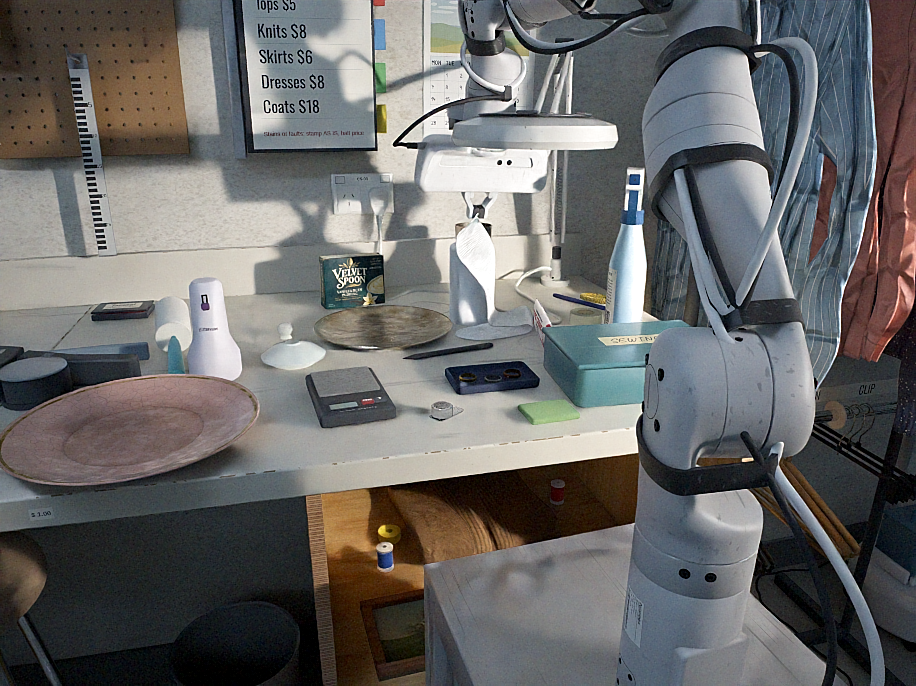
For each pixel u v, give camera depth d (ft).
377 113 3.907
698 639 1.606
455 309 3.551
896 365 5.779
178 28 3.604
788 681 1.897
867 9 2.769
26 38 3.379
